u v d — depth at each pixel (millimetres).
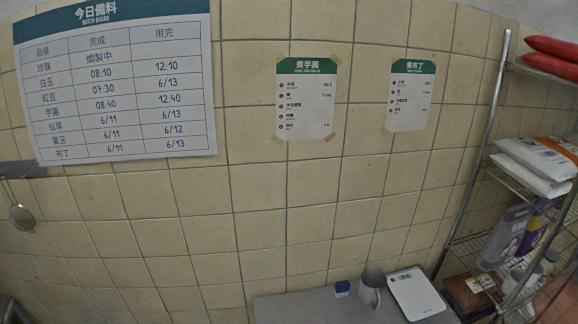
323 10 602
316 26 615
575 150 763
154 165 665
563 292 1650
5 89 462
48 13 430
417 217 979
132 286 822
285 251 895
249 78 633
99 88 543
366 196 870
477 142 897
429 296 925
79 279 761
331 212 864
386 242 996
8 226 607
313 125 722
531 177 709
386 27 651
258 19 580
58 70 494
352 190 846
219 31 571
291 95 674
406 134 805
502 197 1090
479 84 793
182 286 870
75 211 658
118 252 750
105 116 574
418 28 670
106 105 564
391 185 876
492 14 695
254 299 933
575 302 1509
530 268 648
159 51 549
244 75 628
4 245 625
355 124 750
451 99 791
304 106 694
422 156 857
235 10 559
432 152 861
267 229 836
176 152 657
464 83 777
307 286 1003
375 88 718
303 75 659
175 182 700
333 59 658
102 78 536
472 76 773
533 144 782
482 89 804
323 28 621
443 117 812
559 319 1421
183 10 525
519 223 833
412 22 659
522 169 748
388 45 676
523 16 721
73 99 533
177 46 555
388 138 795
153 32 528
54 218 647
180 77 585
